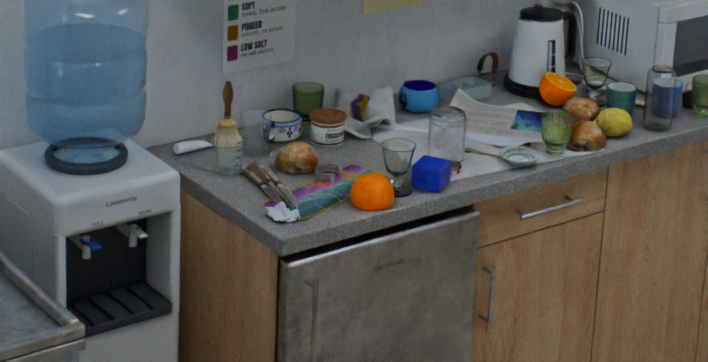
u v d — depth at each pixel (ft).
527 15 15.117
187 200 13.128
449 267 13.203
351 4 14.536
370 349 12.914
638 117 14.801
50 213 11.962
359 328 12.785
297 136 13.864
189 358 13.476
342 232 12.422
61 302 12.116
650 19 15.106
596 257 14.454
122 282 12.875
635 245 14.730
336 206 12.691
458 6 15.303
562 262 14.203
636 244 14.735
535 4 15.894
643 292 14.971
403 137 14.056
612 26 15.510
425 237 12.956
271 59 14.155
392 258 12.802
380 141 13.946
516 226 13.740
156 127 13.640
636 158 14.228
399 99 14.662
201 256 13.075
